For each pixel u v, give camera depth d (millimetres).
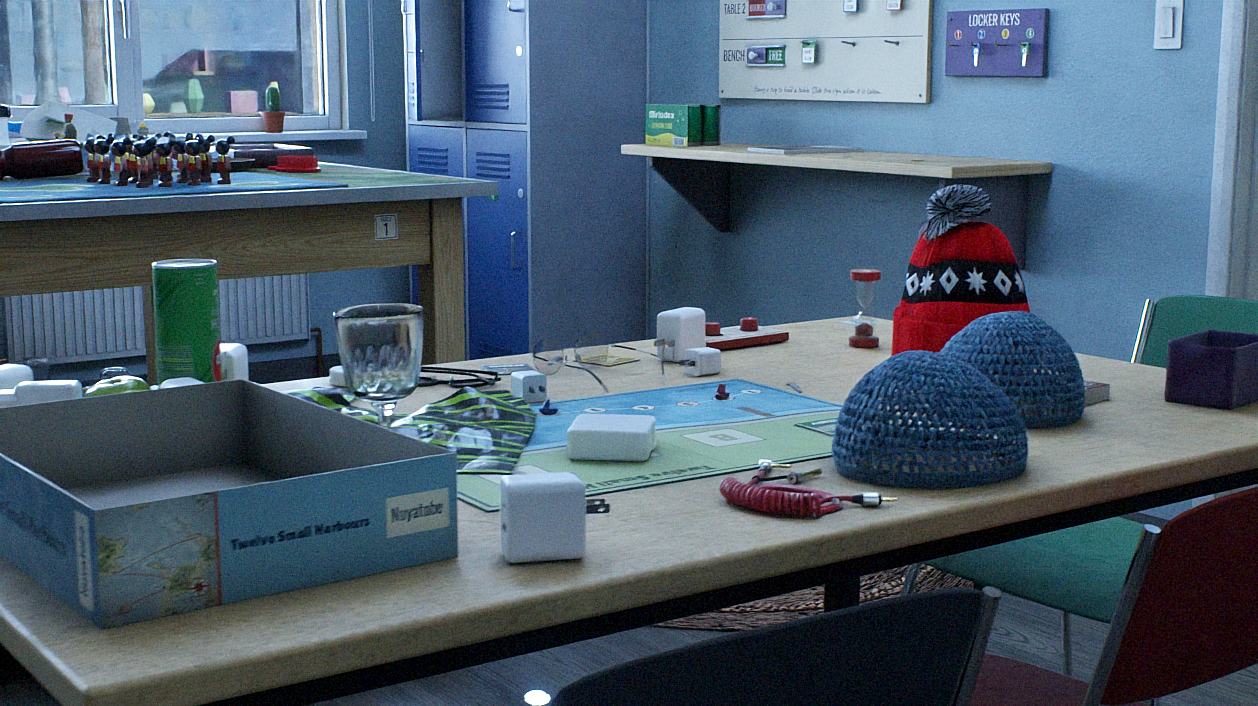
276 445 1583
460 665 1280
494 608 1221
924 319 2031
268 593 1240
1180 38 3716
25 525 1282
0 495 1326
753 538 1388
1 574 1294
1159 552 1358
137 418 1572
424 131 5662
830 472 1611
